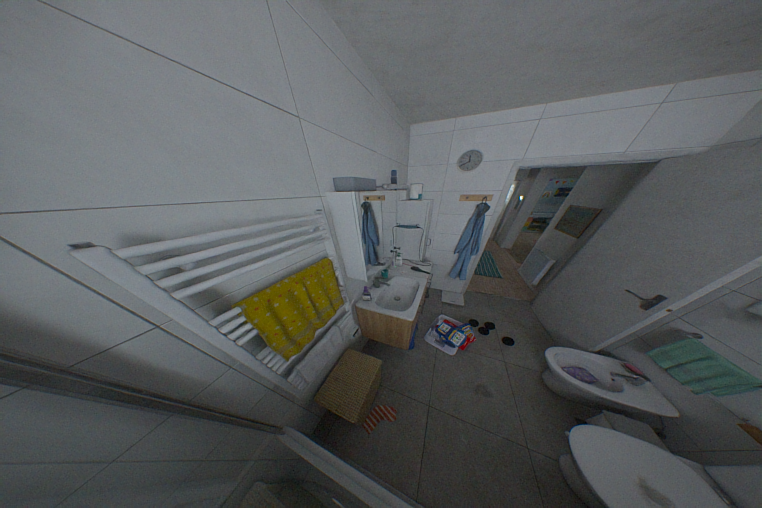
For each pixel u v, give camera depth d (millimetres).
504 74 811
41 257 223
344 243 817
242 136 391
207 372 432
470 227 1654
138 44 252
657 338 1016
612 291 1183
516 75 820
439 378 1316
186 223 339
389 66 745
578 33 602
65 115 217
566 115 1100
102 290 269
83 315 259
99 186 248
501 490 823
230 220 405
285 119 471
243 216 429
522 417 1084
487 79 846
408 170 1642
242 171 406
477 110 1180
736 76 838
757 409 679
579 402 1132
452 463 907
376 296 1255
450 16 534
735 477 604
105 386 268
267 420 662
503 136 1263
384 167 1134
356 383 956
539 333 1706
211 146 347
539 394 1203
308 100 521
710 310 850
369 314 1180
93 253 219
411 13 523
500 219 4403
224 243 404
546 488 827
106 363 288
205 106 327
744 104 874
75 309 252
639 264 1061
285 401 736
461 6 506
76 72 218
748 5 517
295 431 726
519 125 1200
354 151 792
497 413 1105
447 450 953
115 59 238
